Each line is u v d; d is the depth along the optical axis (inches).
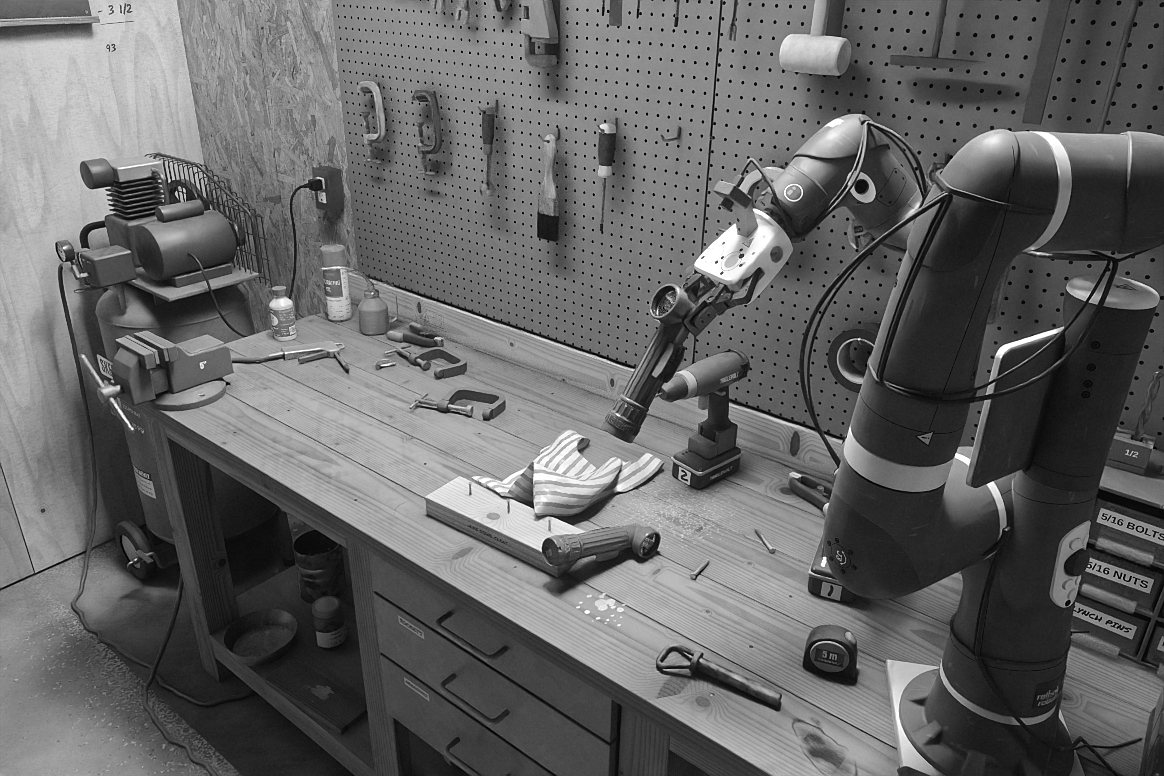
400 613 64.03
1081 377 35.35
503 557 58.66
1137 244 30.87
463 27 76.37
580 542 55.58
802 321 65.03
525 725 58.41
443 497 62.28
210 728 90.27
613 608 54.28
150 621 104.42
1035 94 49.34
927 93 54.32
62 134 99.28
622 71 67.68
